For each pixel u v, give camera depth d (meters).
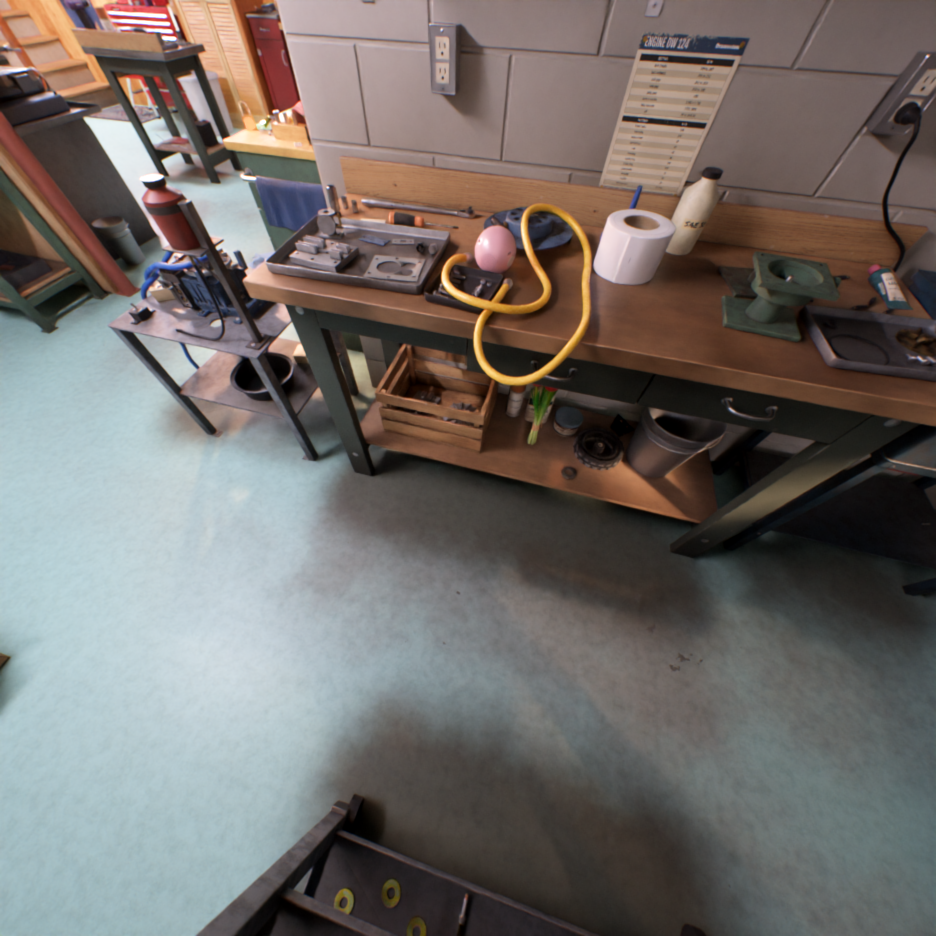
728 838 0.971
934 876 0.937
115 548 1.402
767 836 0.975
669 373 0.739
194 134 3.195
